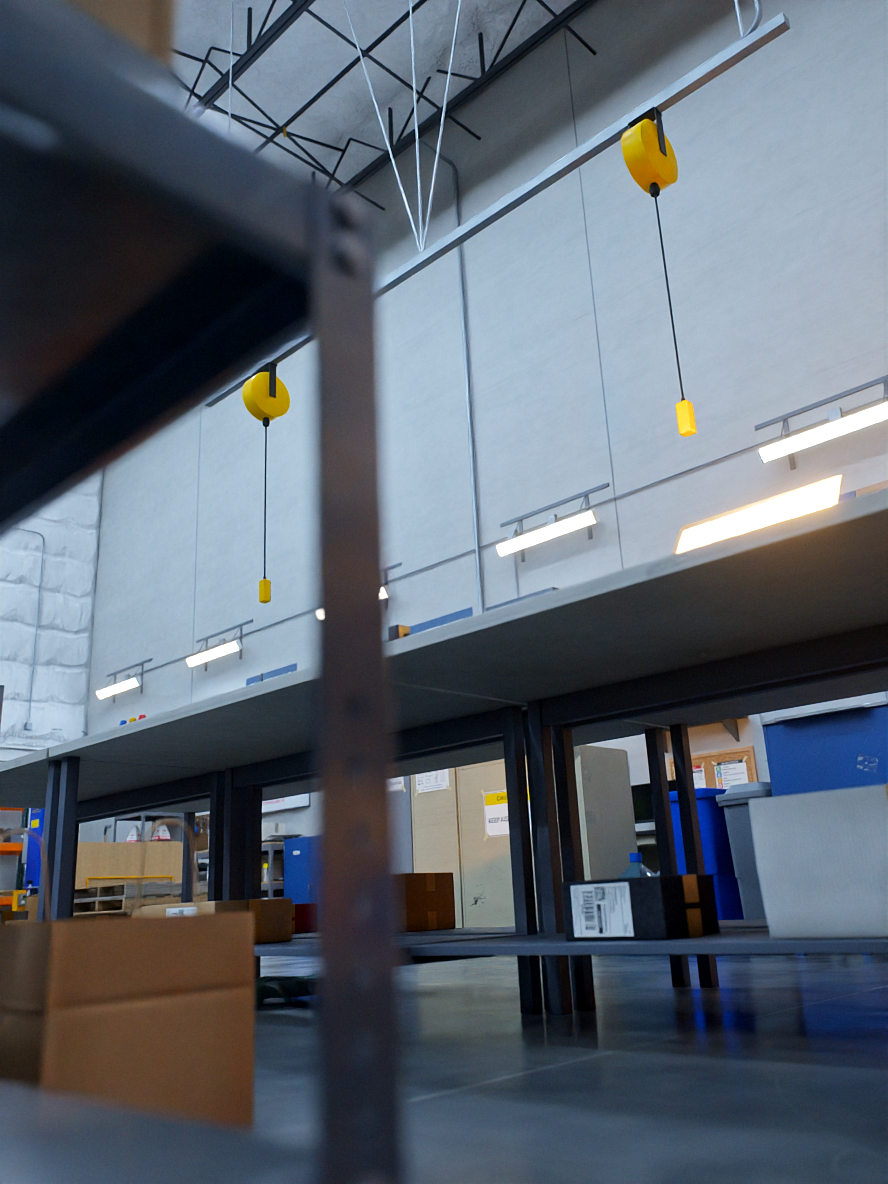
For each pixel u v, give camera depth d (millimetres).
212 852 3757
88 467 646
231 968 1141
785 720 4431
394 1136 362
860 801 1650
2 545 15619
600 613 1973
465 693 2694
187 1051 1058
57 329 577
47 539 16158
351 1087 354
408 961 2220
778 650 2320
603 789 5326
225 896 3646
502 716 2870
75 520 16633
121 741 3107
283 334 509
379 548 434
